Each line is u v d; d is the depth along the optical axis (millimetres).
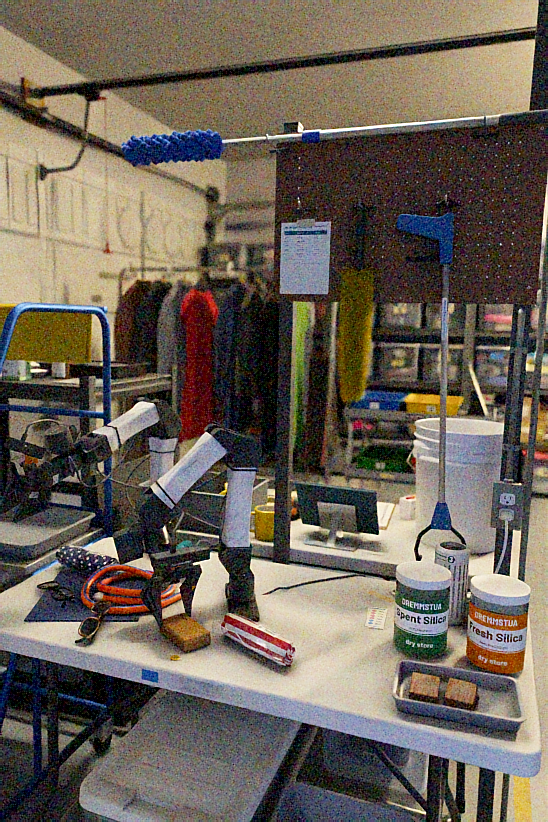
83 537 1955
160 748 1546
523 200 1496
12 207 3825
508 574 1636
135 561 1793
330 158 1636
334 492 1951
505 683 1193
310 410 4633
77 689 2325
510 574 1766
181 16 3523
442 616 1303
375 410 3636
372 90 4559
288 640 1263
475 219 1537
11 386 2240
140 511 1397
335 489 1943
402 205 1590
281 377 1781
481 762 1056
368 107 4917
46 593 1567
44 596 1550
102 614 1401
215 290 6146
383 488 5544
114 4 3411
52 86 3889
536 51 1474
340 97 4713
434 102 4780
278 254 1714
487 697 1175
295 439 4080
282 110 5030
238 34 3723
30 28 3725
